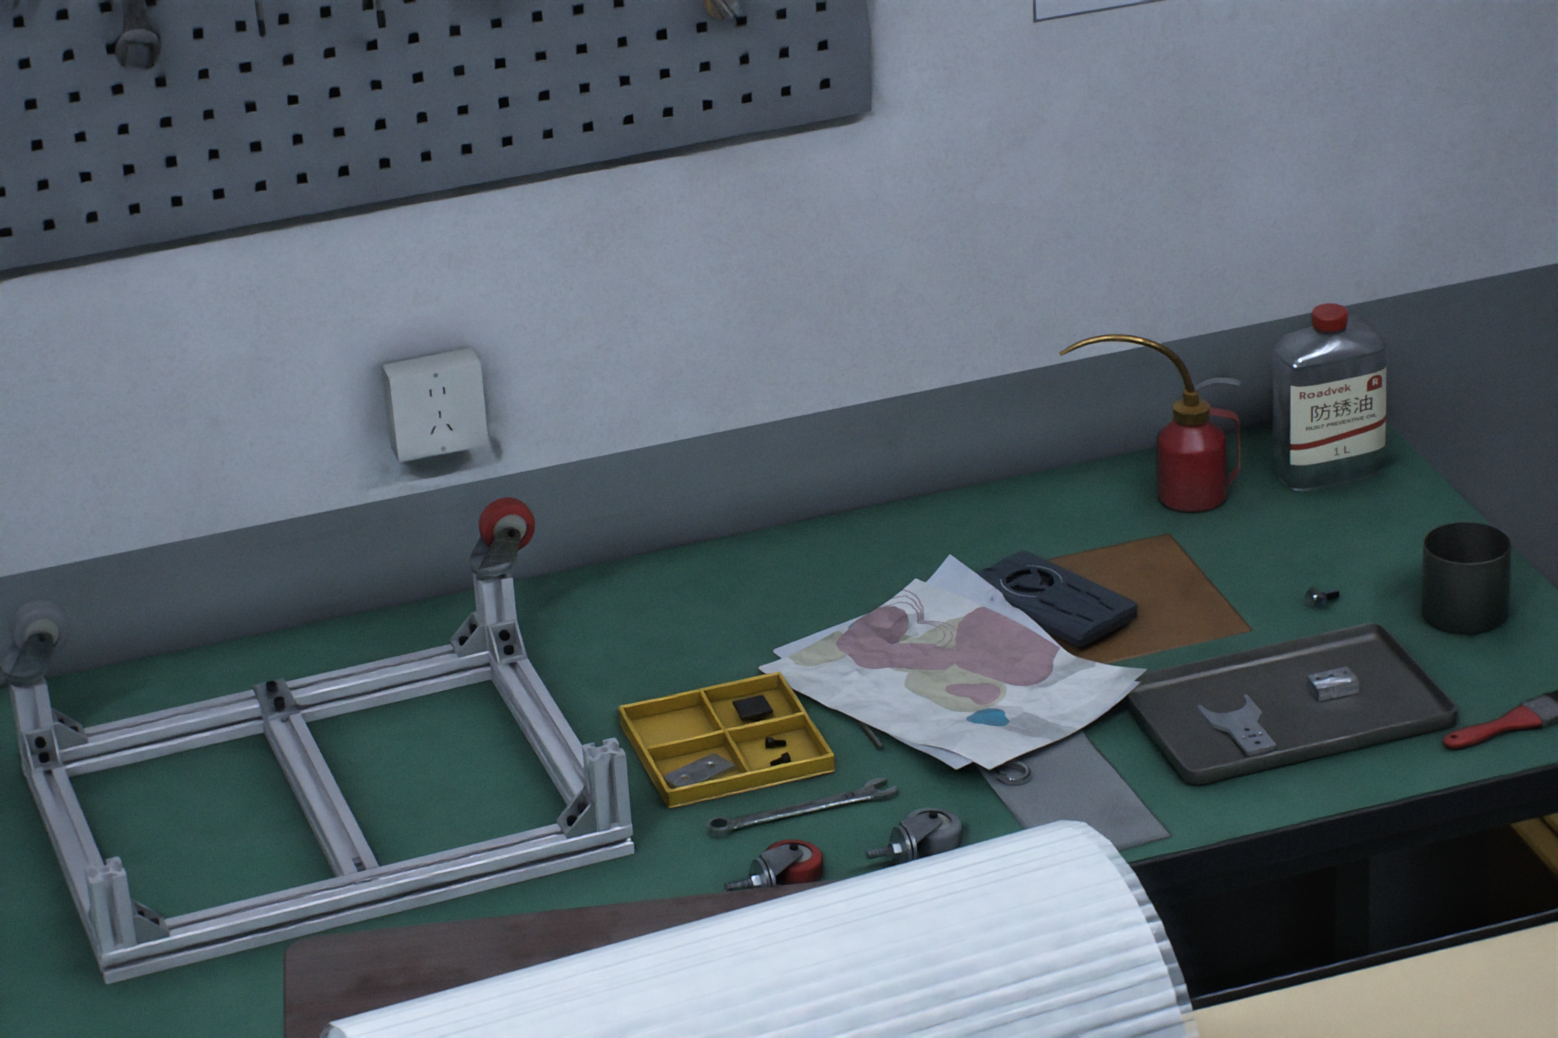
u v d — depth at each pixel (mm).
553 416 3957
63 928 3535
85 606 3888
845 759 3701
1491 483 4341
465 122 3772
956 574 3929
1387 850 3675
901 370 4056
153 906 3557
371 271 3831
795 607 3940
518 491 3980
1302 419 4045
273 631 3954
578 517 4014
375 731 3786
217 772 3739
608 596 3977
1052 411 4131
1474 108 4132
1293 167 4096
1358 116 4094
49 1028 3409
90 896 3438
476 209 3837
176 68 3662
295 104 3713
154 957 3472
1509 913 4359
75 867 3561
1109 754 3685
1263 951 4521
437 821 3649
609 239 3893
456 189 3822
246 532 3908
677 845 3595
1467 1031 2325
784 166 3918
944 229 4002
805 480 4076
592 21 3768
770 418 4033
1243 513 4052
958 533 4048
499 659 3815
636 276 3919
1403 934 4573
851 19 3849
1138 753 3684
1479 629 3825
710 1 3767
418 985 2893
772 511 4080
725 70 3832
